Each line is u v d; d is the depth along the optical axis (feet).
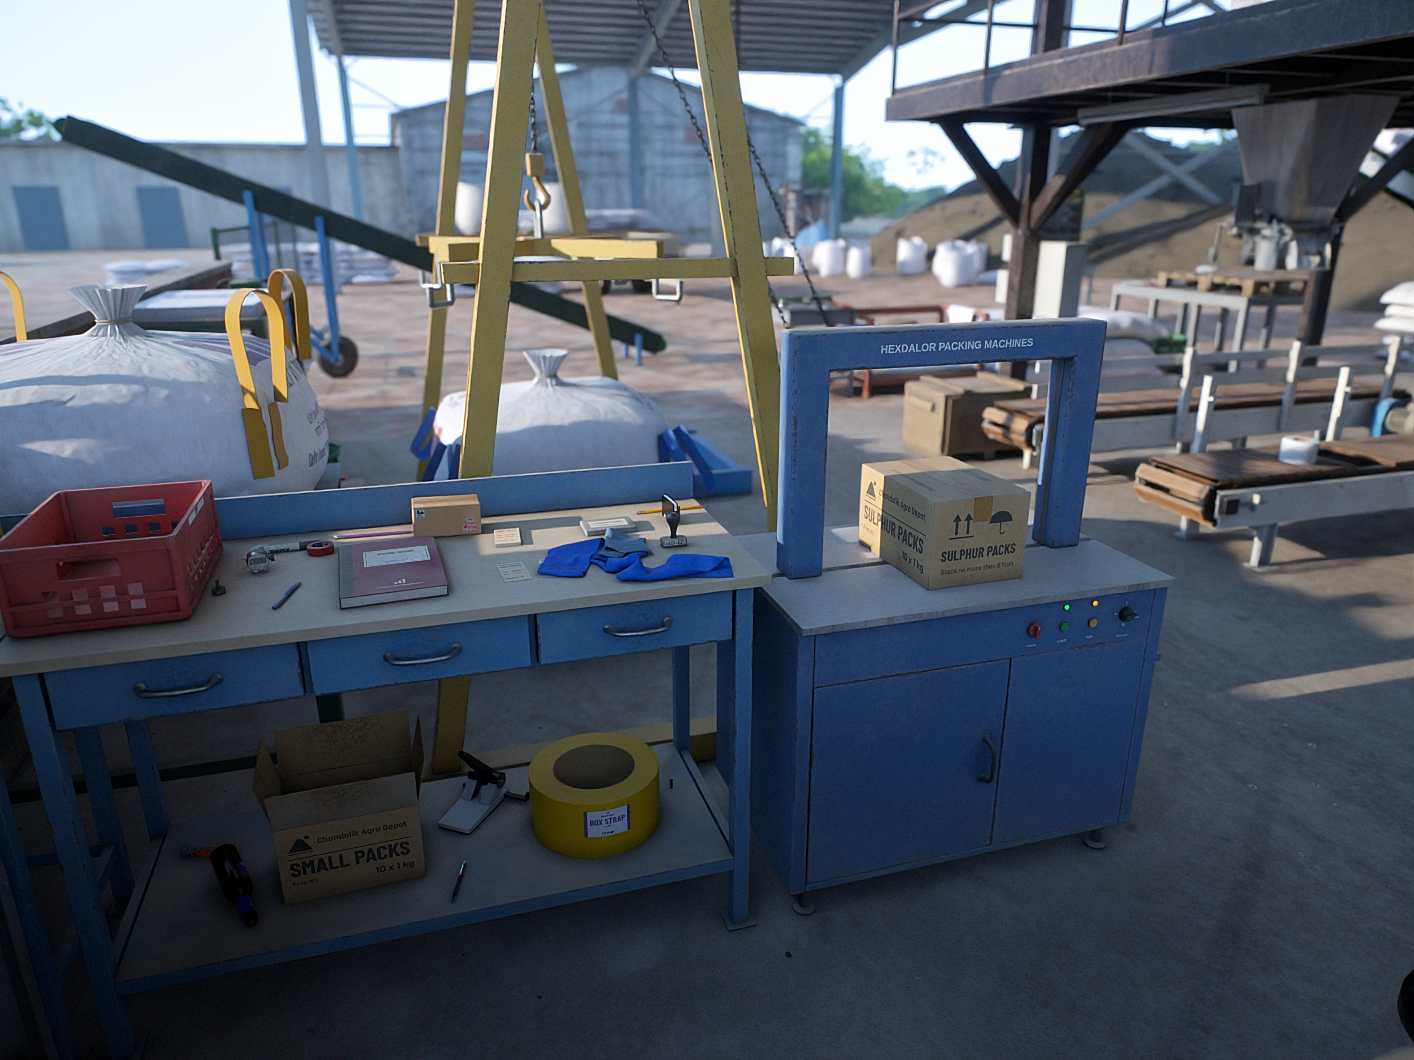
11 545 5.784
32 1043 5.931
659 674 11.773
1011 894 8.006
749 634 6.872
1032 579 7.633
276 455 8.137
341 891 7.047
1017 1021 6.761
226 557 7.007
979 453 21.729
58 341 8.399
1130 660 7.866
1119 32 14.109
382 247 30.959
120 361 7.871
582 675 11.752
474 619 6.122
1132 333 30.790
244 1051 6.532
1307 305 25.628
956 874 8.247
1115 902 7.912
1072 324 7.662
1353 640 12.657
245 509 7.342
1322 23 11.029
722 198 8.385
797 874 7.517
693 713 10.868
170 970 6.355
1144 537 16.588
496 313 7.989
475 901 6.981
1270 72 14.234
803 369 7.095
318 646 5.978
